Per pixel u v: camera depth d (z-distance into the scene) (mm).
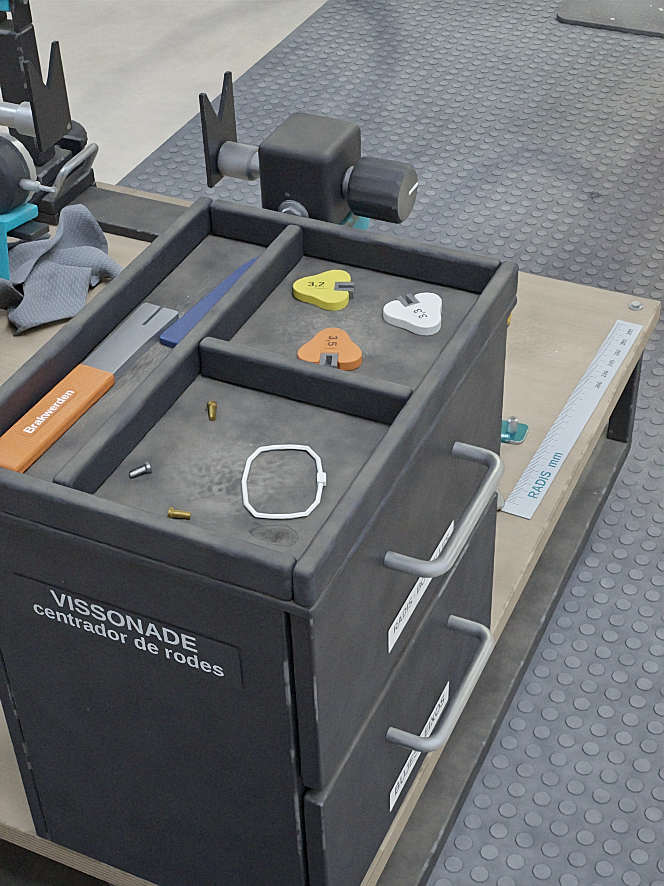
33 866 1200
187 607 774
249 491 798
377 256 962
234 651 779
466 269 937
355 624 808
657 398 1878
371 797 932
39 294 1518
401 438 792
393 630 881
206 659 794
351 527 747
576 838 1352
